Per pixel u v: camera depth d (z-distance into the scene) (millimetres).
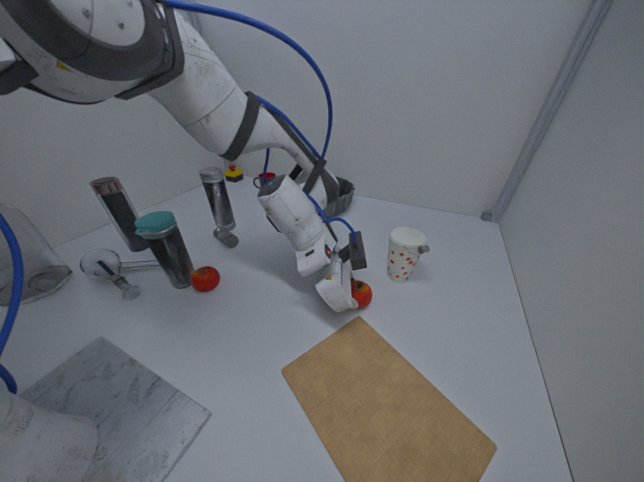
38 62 212
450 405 390
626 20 468
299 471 329
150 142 971
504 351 470
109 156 860
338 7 775
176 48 263
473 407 391
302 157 457
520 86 690
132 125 901
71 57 196
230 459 340
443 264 692
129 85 267
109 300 591
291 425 373
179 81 296
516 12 621
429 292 602
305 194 485
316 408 388
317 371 437
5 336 248
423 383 418
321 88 930
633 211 338
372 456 338
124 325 530
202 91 312
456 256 722
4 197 668
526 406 391
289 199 425
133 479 316
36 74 228
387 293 601
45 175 729
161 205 1043
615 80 452
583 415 330
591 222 414
